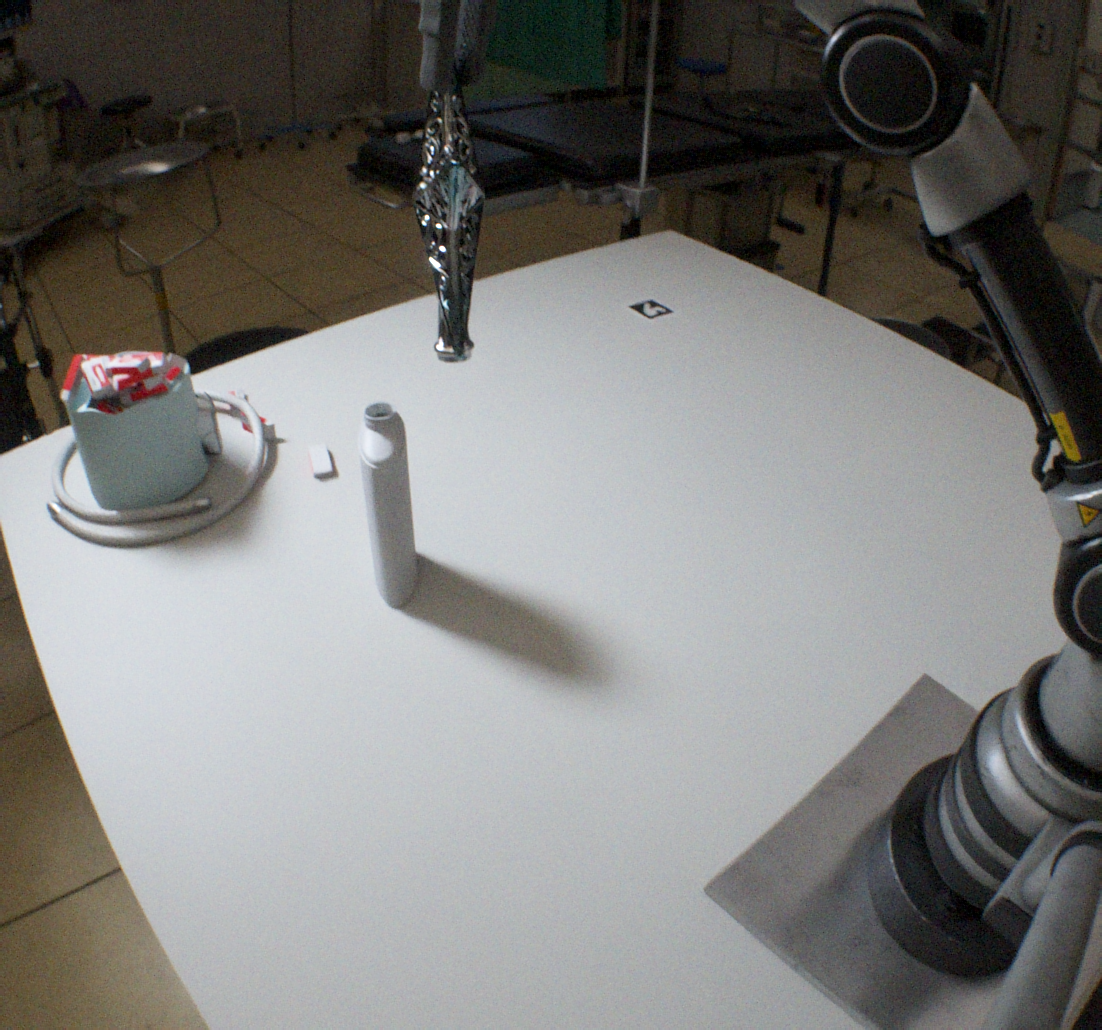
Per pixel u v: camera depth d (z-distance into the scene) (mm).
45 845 1179
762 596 766
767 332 1208
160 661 667
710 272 1383
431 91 450
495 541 816
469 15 423
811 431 996
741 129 1853
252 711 635
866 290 3225
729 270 1396
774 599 763
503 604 748
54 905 1087
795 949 473
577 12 1431
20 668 1496
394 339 1142
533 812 578
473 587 764
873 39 278
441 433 960
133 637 686
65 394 740
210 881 507
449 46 417
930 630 731
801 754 622
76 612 702
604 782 602
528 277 1327
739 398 1049
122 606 715
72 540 783
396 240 3406
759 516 861
